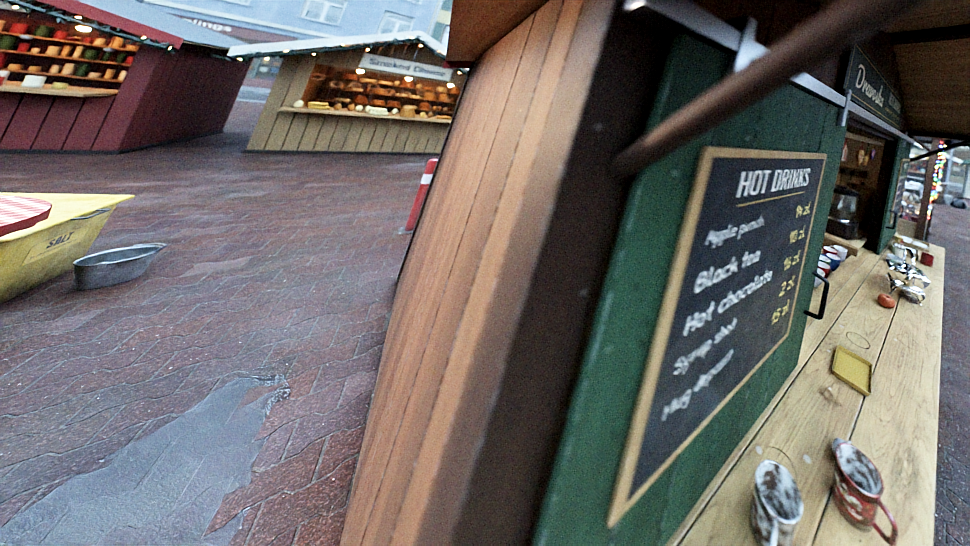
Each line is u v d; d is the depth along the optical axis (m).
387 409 0.776
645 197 0.315
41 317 1.274
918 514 0.516
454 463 0.285
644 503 0.381
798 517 0.440
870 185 2.555
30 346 1.152
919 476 0.578
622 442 0.337
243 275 1.694
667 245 0.351
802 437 0.620
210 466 0.893
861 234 1.969
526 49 0.652
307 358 1.267
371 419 0.977
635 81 0.325
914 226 3.045
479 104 1.052
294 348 1.303
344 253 2.039
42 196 1.506
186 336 1.285
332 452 0.967
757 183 0.476
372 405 1.072
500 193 0.478
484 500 0.262
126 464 0.871
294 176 3.311
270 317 1.442
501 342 0.277
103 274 1.463
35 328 1.224
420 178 3.887
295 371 1.206
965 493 1.121
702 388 0.431
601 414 0.308
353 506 0.772
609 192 0.318
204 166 3.213
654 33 0.336
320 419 1.053
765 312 0.568
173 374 1.129
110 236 1.858
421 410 0.490
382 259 2.034
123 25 2.907
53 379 1.055
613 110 0.309
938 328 1.096
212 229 2.090
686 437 0.416
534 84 0.502
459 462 0.276
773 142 0.523
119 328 1.277
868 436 0.644
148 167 2.974
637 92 0.329
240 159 3.600
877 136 1.570
